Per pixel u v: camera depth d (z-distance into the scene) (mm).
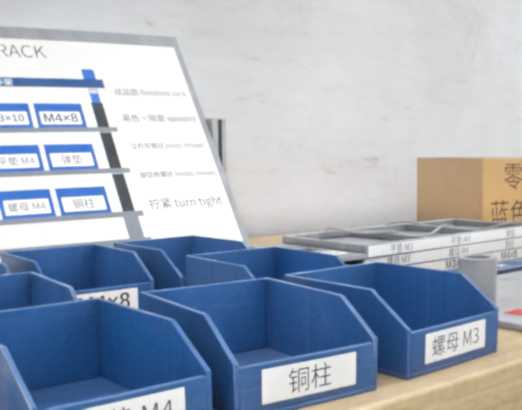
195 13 1149
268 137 1249
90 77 914
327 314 459
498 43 1592
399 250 801
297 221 1297
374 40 1374
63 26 1027
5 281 538
